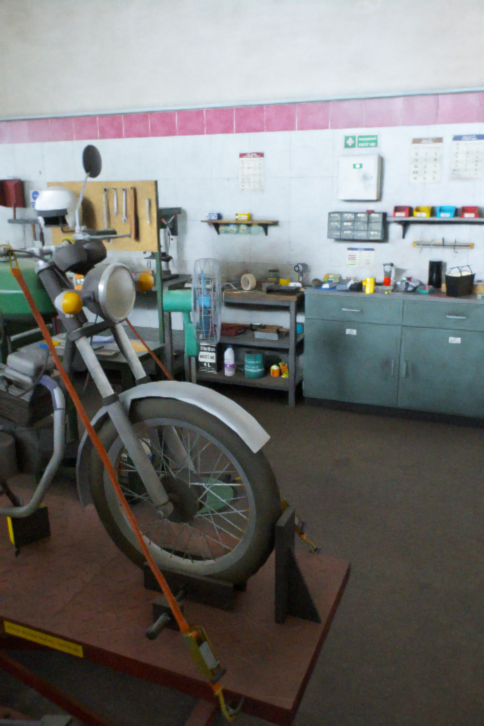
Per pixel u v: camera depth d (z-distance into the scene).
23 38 5.204
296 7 4.303
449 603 2.447
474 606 2.428
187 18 4.620
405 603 2.450
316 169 4.535
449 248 4.323
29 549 1.975
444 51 4.024
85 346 1.578
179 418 1.597
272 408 4.587
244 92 4.602
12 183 5.584
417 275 4.457
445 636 2.269
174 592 1.732
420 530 2.961
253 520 1.603
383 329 4.195
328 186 4.534
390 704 1.977
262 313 5.010
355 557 2.754
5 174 5.636
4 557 1.932
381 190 4.397
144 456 1.605
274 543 1.608
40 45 5.159
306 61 4.373
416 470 3.577
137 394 1.614
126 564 1.891
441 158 4.187
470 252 4.277
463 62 3.999
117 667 1.545
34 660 2.177
